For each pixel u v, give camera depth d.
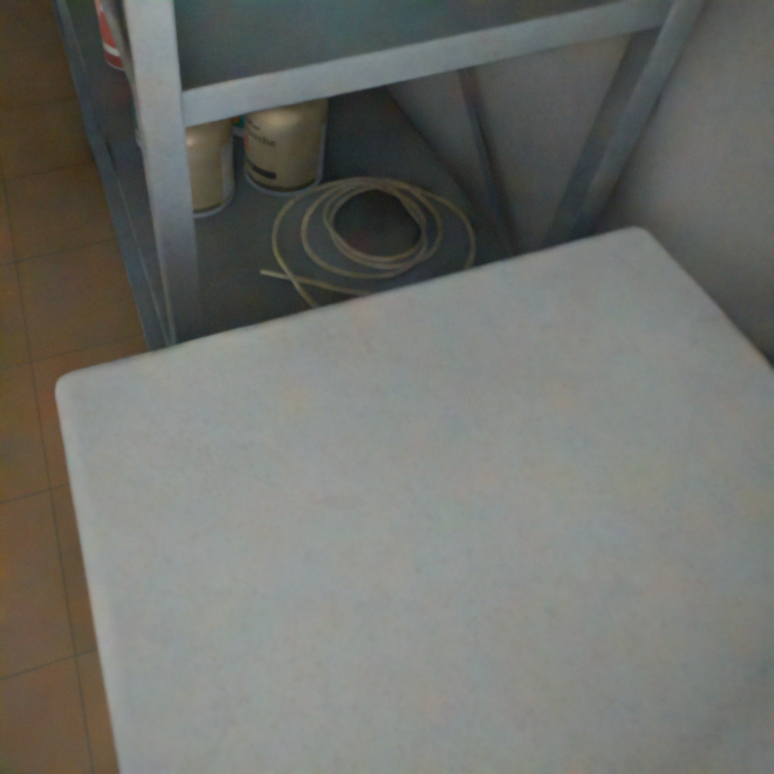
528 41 0.556
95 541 0.450
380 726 0.382
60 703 1.164
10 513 1.365
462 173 1.024
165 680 0.399
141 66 0.473
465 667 0.399
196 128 0.896
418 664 0.400
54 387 1.536
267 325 0.550
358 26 0.546
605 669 0.396
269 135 0.936
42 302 1.682
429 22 0.546
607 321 0.541
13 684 1.183
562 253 0.584
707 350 0.522
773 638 0.403
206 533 0.450
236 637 0.412
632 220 0.726
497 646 0.405
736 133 0.589
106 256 1.765
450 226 0.965
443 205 0.990
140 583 0.432
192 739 0.381
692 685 0.390
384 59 0.529
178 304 0.663
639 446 0.477
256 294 0.903
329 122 1.109
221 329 0.871
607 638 0.406
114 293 1.692
